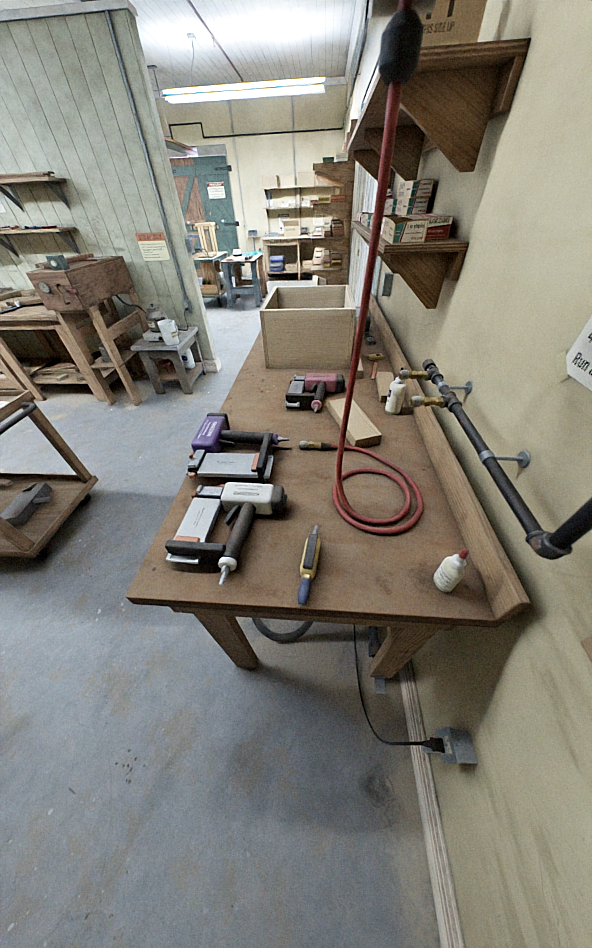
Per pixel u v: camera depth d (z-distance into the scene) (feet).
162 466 6.993
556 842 1.392
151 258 8.506
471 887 2.111
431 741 2.308
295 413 3.360
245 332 14.187
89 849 2.822
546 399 1.519
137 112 6.555
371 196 7.760
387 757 3.221
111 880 2.687
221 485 2.355
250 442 2.826
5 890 2.666
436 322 3.011
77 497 5.565
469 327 2.333
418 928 2.460
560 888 1.364
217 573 1.924
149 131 6.746
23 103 6.582
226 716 3.525
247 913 2.539
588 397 1.281
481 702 2.041
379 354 4.409
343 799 3.005
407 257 2.591
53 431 5.071
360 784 3.078
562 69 1.467
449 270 2.579
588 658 1.252
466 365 2.366
